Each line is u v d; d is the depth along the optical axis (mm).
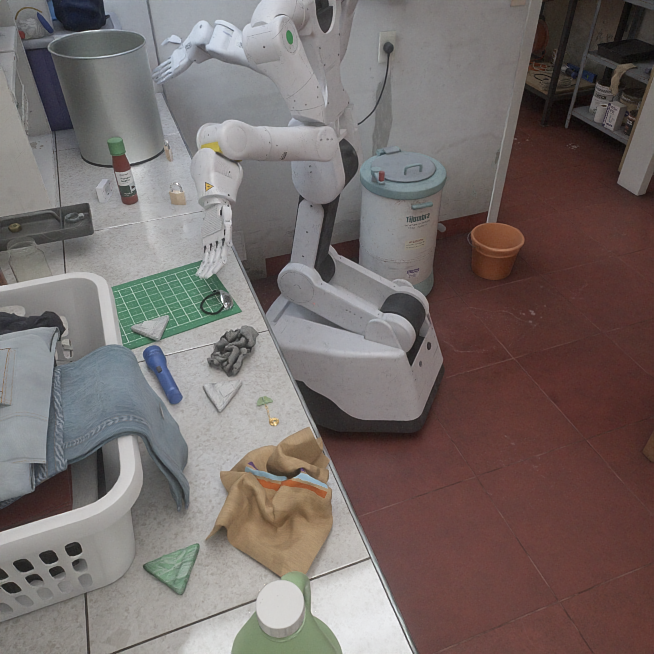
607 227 3250
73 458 731
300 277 2004
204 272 1256
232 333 1169
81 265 1393
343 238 2950
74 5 1778
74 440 748
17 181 1401
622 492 2003
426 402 2170
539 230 3234
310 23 1476
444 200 3028
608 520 1926
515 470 2070
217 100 2323
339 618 784
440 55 2536
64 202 1615
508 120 2853
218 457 979
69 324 1031
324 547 859
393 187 2376
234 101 2348
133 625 781
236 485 867
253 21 1368
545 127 4256
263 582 821
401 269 2620
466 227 3196
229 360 1112
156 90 2224
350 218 2891
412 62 2511
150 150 1793
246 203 2642
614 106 3818
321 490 856
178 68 1980
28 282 976
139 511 905
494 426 2216
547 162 3844
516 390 2352
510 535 1887
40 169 1722
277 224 2765
